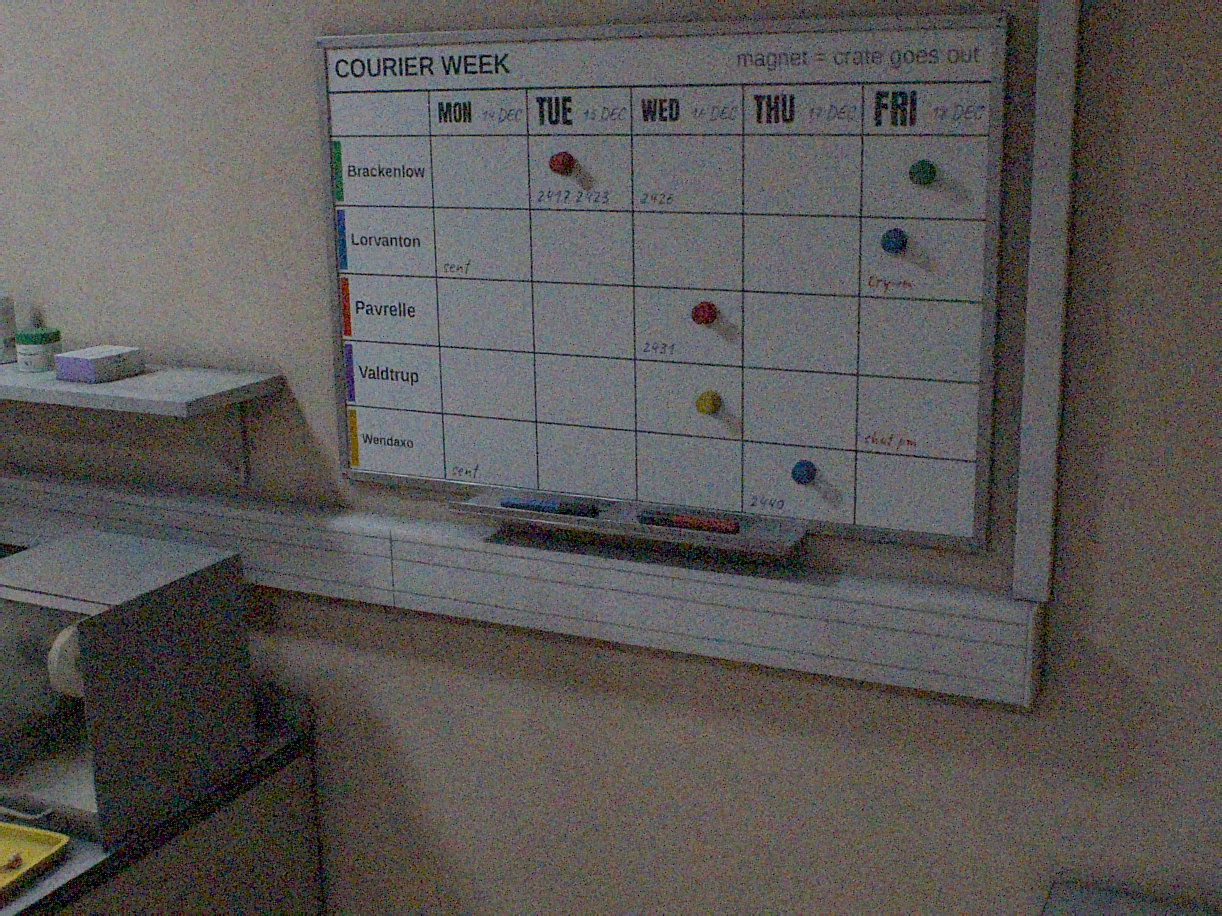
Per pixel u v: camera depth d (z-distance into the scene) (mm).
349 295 2028
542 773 2082
